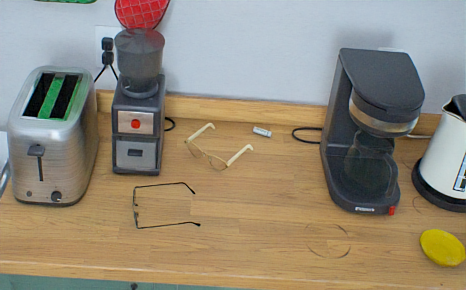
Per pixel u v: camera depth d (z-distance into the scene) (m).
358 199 1.308
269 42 1.487
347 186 1.336
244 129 1.549
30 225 1.215
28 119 1.187
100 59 1.510
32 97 1.264
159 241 1.209
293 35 1.476
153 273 1.149
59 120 1.192
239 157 1.452
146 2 1.381
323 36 1.477
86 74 1.343
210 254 1.192
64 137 1.176
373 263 1.208
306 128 1.567
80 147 1.224
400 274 1.190
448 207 1.350
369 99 1.184
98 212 1.261
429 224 1.314
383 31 1.469
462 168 1.310
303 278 1.161
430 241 1.262
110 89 1.563
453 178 1.328
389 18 1.450
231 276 1.154
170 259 1.173
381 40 1.482
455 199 1.347
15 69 1.532
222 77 1.542
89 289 1.226
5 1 1.431
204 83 1.552
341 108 1.351
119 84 1.330
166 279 1.158
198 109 1.552
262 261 1.188
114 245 1.190
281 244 1.229
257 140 1.514
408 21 1.454
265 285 1.166
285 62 1.517
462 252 1.231
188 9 1.440
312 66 1.523
